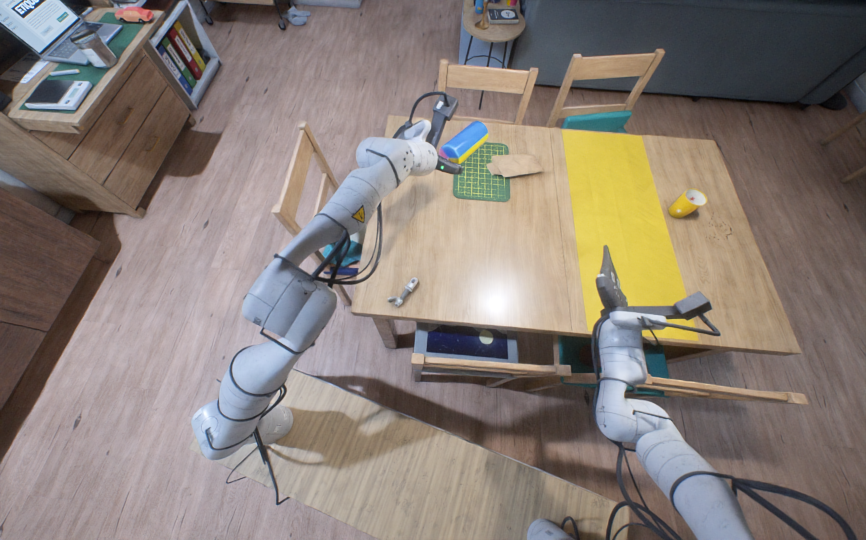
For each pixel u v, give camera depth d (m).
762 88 2.363
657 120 2.453
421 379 1.624
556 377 1.250
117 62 1.504
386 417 0.926
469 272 1.056
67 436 1.493
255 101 2.478
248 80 2.581
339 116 2.421
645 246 1.106
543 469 1.465
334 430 0.909
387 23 2.947
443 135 1.319
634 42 2.164
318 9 3.028
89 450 1.471
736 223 1.154
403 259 1.072
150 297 1.789
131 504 1.387
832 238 2.021
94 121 1.671
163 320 1.734
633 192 1.205
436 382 1.619
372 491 0.849
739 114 2.495
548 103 2.517
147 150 1.978
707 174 1.250
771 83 2.325
